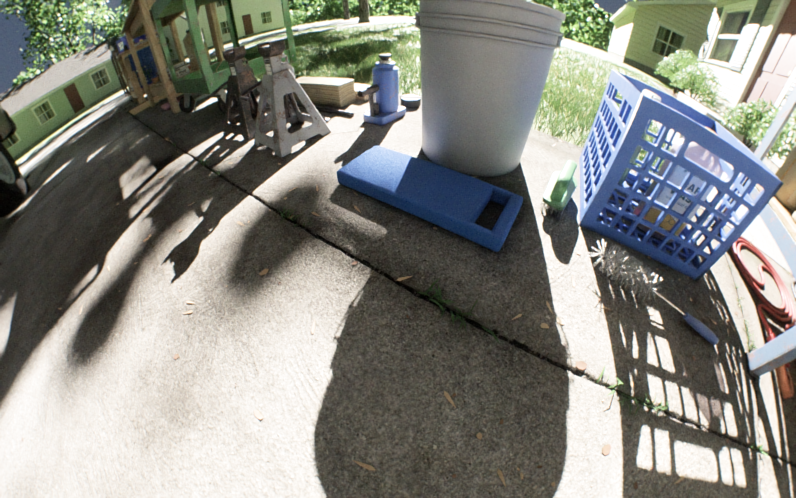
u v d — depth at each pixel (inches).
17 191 21.10
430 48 16.51
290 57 39.18
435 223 18.03
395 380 11.41
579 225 18.70
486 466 8.69
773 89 40.43
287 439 9.19
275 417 9.80
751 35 45.27
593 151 20.41
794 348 5.50
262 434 9.17
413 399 10.82
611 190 15.49
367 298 14.38
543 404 10.39
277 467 8.26
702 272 14.05
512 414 10.20
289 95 26.87
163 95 47.73
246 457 8.30
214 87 30.52
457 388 11.16
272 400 10.33
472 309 13.70
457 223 16.88
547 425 9.69
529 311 13.84
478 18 12.69
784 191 9.57
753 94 54.49
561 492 7.45
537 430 9.58
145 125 42.02
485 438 9.55
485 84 16.18
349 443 9.37
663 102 16.77
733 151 8.37
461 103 17.92
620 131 14.29
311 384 11.06
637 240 16.46
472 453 9.12
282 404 10.26
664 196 15.21
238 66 24.59
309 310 13.74
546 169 24.07
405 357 12.19
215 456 7.99
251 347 12.02
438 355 12.27
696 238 15.92
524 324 13.31
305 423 9.79
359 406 10.52
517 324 13.33
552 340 12.60
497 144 19.98
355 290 14.71
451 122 19.55
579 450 8.65
